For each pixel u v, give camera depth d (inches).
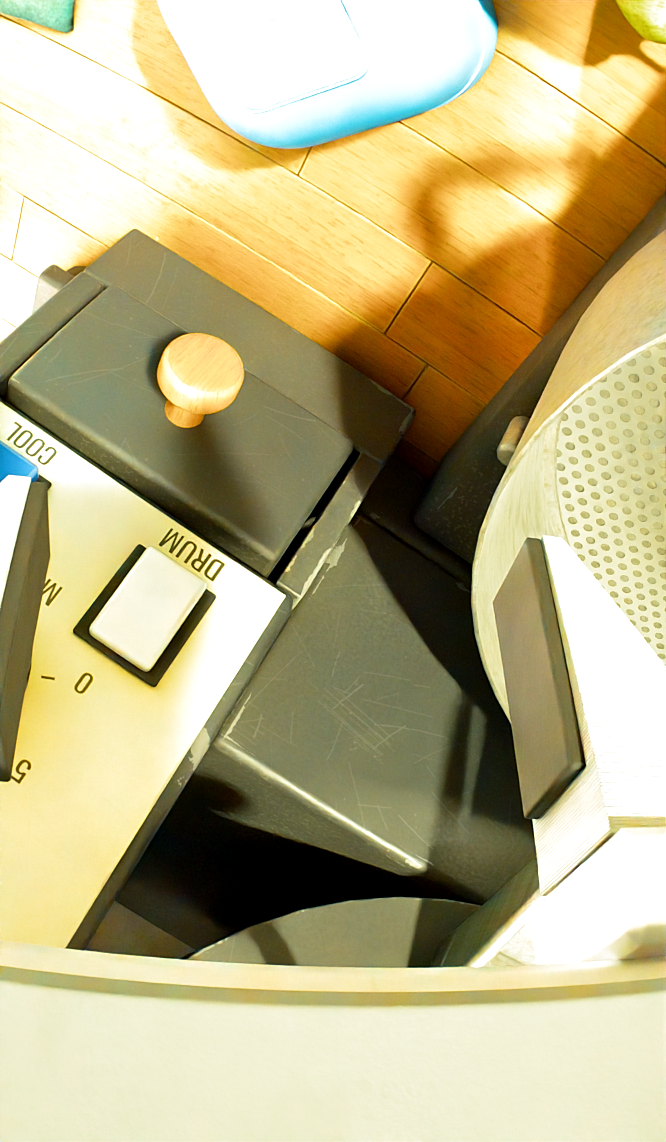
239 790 12.82
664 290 7.80
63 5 11.72
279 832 13.37
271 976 2.85
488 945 10.45
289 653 13.03
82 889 9.33
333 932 11.37
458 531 14.30
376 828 12.29
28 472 10.92
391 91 9.61
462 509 13.92
